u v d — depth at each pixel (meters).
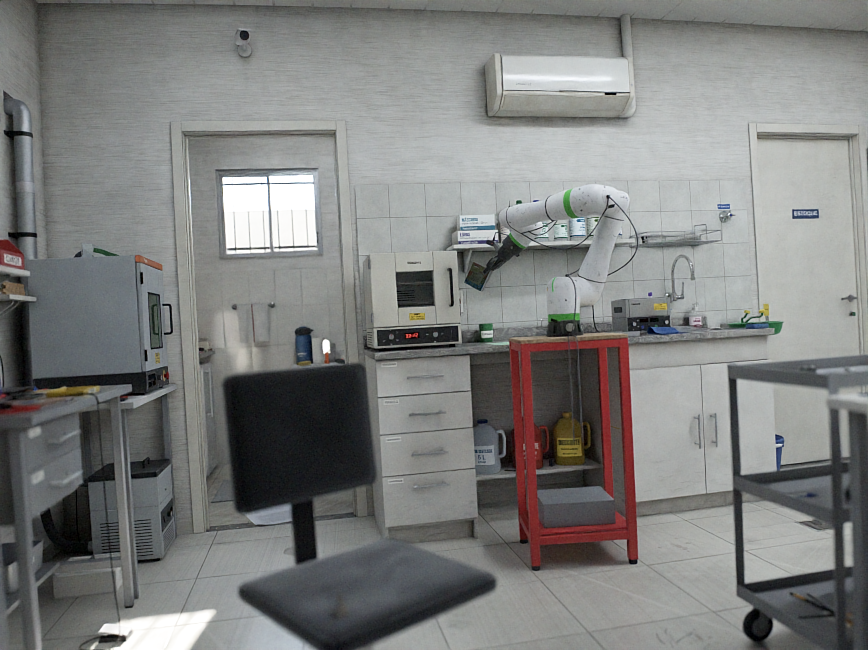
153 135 3.336
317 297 5.208
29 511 1.631
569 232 3.619
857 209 4.138
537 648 2.009
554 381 3.723
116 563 2.451
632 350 3.207
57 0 3.223
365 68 3.534
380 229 3.537
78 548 2.927
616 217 2.769
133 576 2.537
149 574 2.806
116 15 3.303
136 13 3.321
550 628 2.135
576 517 2.698
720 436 3.273
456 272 3.143
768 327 3.328
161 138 3.343
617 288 3.784
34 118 3.152
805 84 4.033
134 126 3.319
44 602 2.539
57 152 3.251
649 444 3.202
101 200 3.290
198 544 3.185
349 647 1.194
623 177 3.804
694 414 3.247
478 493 3.639
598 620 2.170
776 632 2.003
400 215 3.556
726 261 3.913
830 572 2.055
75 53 3.267
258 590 1.430
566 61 3.525
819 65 4.053
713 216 3.898
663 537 2.929
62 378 2.715
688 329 3.722
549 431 3.717
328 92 3.498
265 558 2.946
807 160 4.106
